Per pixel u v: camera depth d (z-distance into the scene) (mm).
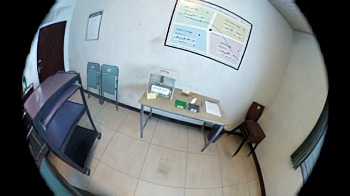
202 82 1428
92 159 821
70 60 1358
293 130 656
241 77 1290
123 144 1226
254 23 790
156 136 1532
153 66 1380
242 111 1609
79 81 601
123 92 1680
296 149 440
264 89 1306
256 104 1371
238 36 976
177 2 842
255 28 831
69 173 416
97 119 1394
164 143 1458
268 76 1168
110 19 971
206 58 1236
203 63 1279
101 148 1023
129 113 1784
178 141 1554
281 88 1123
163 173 1039
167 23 1035
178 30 1071
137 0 824
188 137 1673
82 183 452
